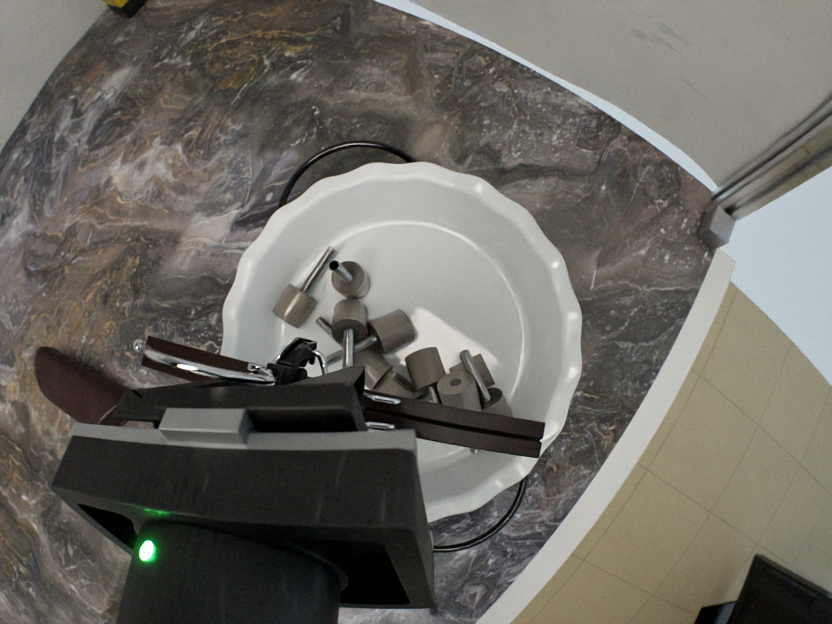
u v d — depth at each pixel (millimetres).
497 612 349
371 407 235
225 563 75
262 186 411
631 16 266
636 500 1017
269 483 84
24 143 468
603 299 372
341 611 358
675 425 1031
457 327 354
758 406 1007
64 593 380
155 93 442
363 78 416
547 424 296
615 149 387
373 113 410
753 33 193
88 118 452
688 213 374
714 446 1010
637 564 991
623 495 1023
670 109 340
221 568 74
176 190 420
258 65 431
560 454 360
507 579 350
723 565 954
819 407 975
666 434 1031
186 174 421
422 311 357
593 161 387
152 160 429
